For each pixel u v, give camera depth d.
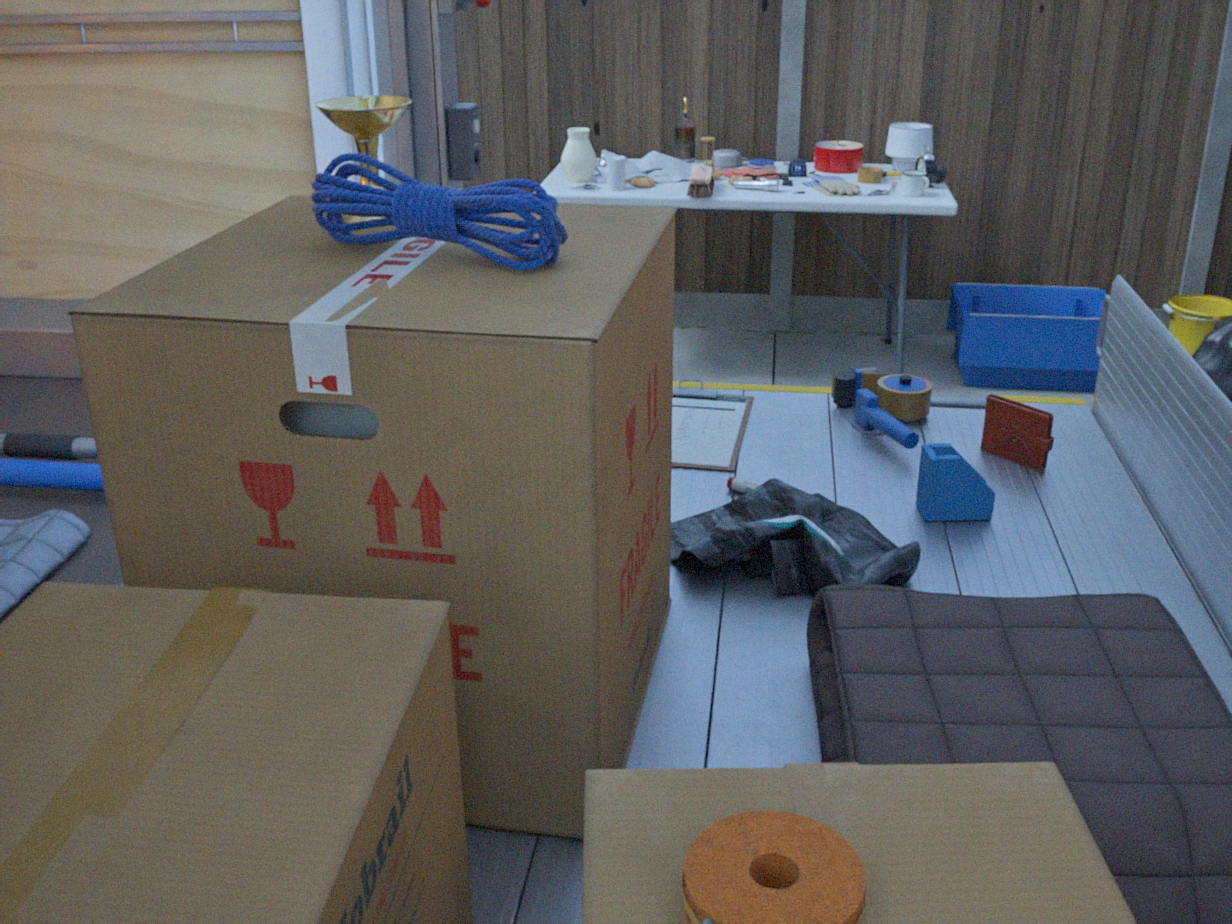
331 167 1.178
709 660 1.438
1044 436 1.879
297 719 0.794
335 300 1.036
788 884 0.682
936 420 2.098
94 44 2.198
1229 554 1.471
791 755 1.276
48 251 2.415
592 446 0.981
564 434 0.980
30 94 2.284
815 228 5.107
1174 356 1.716
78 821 0.703
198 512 1.080
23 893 0.650
